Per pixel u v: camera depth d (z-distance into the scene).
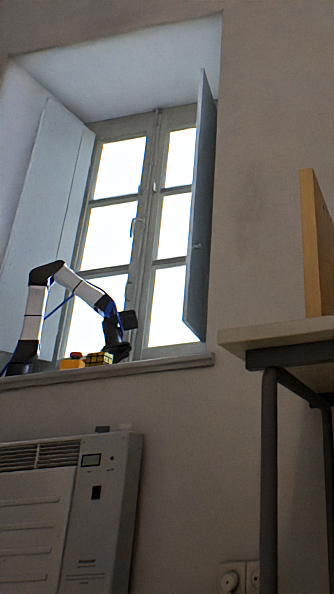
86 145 2.349
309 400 1.004
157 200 2.209
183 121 2.400
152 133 2.385
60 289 2.023
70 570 1.104
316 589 1.095
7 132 2.081
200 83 2.061
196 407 1.325
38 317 1.680
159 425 1.321
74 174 2.235
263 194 1.601
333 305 1.034
